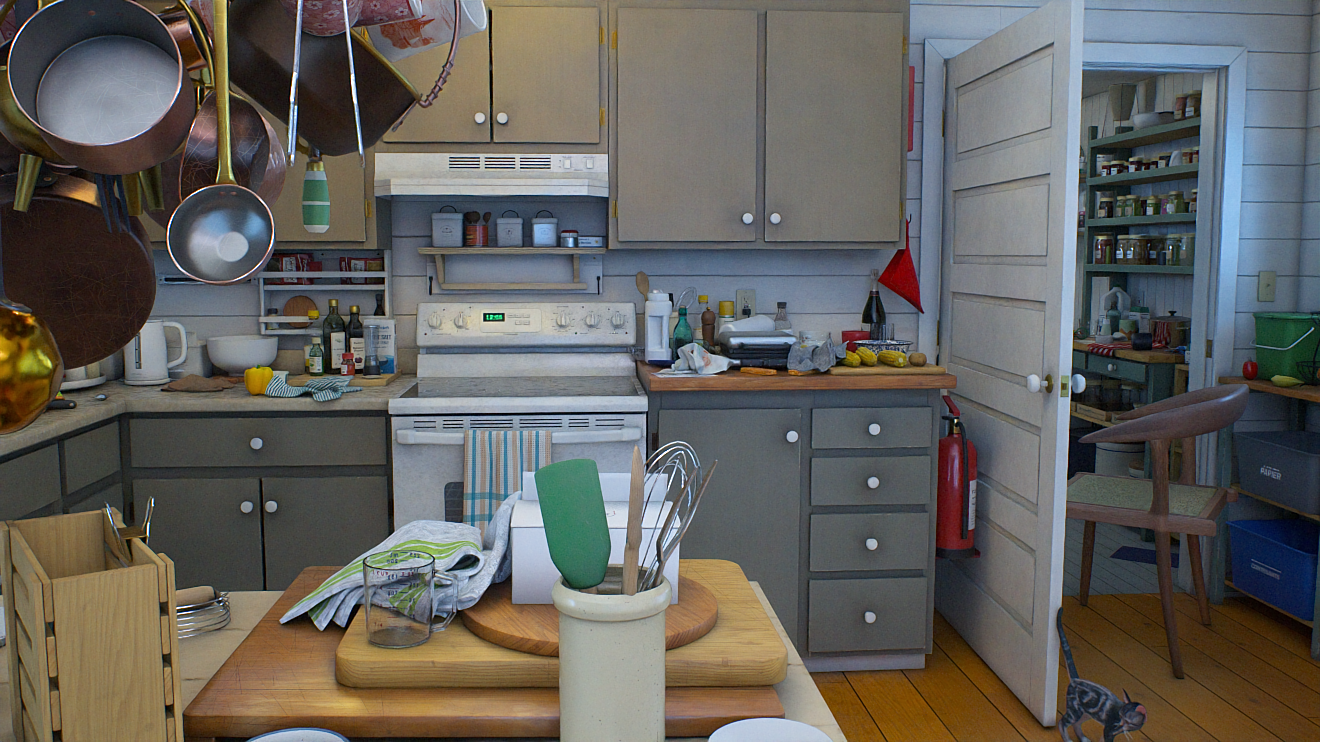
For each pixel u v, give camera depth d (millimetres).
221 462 3207
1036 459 3084
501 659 1011
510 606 1115
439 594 1113
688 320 3918
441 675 1006
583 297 3881
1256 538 3828
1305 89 4005
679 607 1127
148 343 3475
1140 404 5270
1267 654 3571
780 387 3183
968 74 3638
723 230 3575
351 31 969
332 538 3255
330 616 1147
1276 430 4133
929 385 3216
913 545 3337
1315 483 3541
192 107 873
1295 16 3974
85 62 871
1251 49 3974
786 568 3314
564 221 3849
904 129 3605
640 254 3881
